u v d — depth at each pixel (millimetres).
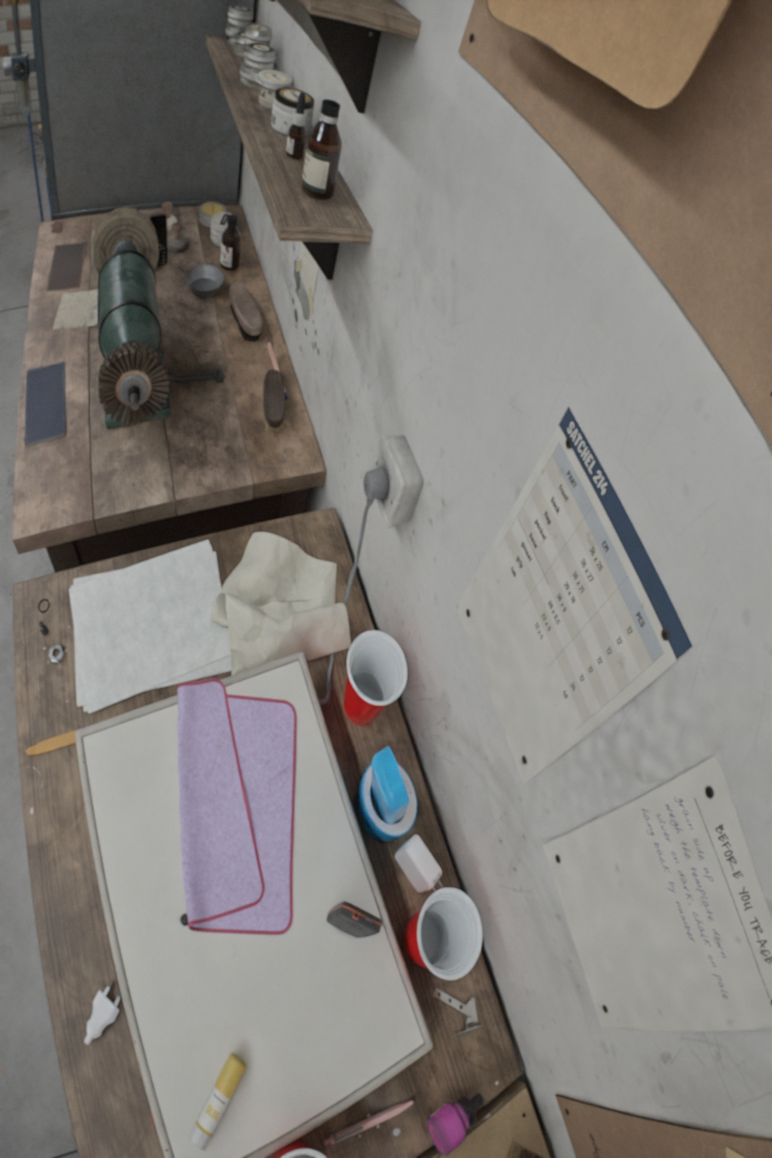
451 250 572
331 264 878
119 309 795
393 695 757
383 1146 569
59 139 1090
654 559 393
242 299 1185
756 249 261
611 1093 505
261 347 1194
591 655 474
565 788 537
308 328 1070
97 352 1039
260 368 1160
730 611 333
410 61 566
